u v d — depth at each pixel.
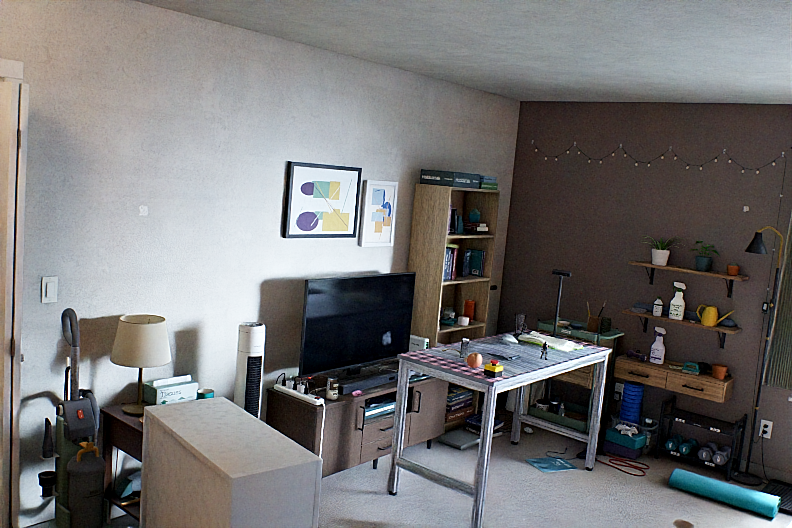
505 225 5.909
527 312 5.841
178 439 2.636
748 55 3.221
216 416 2.861
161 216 3.486
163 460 2.790
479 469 3.641
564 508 4.049
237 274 3.888
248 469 2.390
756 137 4.698
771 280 4.668
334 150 4.312
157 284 3.521
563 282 5.629
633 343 5.282
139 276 3.440
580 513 4.001
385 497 4.004
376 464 4.372
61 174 3.083
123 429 3.248
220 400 3.057
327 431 3.913
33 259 3.041
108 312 3.342
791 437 4.614
